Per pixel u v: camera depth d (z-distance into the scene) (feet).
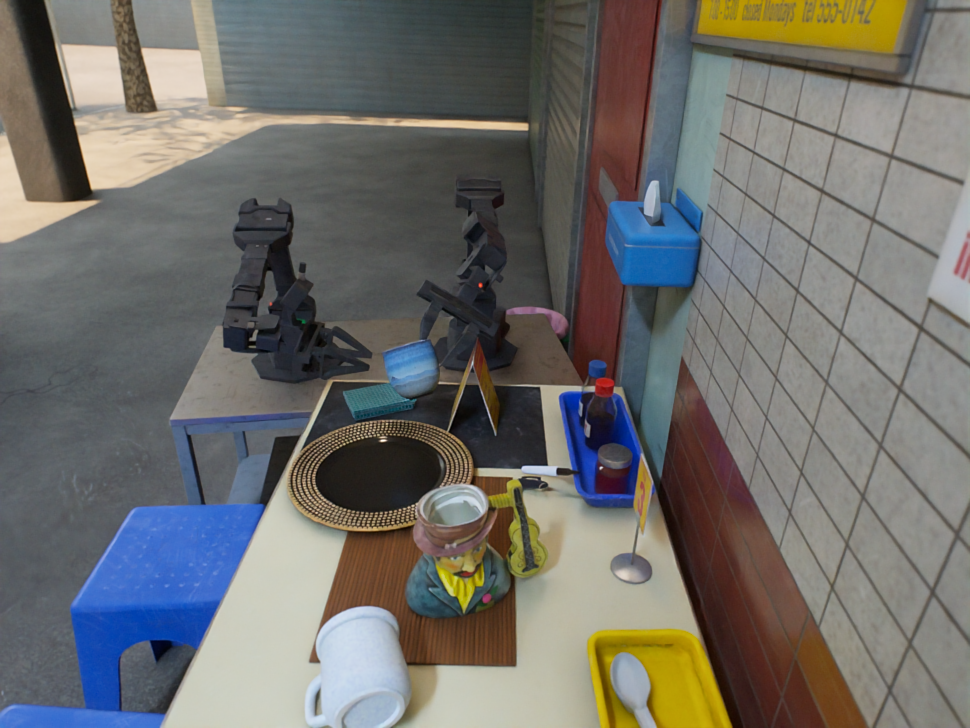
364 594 2.818
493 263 3.845
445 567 2.639
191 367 9.438
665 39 3.582
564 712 2.388
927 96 1.576
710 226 3.192
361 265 13.419
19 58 15.227
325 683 2.211
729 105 2.977
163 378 9.137
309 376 5.039
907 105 1.654
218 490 7.078
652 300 4.257
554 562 3.038
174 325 10.641
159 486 7.106
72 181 16.776
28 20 15.108
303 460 3.570
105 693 4.038
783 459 2.297
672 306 3.852
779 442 2.333
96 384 8.937
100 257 13.309
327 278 12.712
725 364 2.916
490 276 3.914
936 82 1.545
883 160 1.749
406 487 3.436
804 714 2.090
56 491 6.982
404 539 3.118
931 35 1.570
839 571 1.904
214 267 13.031
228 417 4.579
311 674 2.489
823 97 2.093
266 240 4.070
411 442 3.791
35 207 16.274
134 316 10.891
